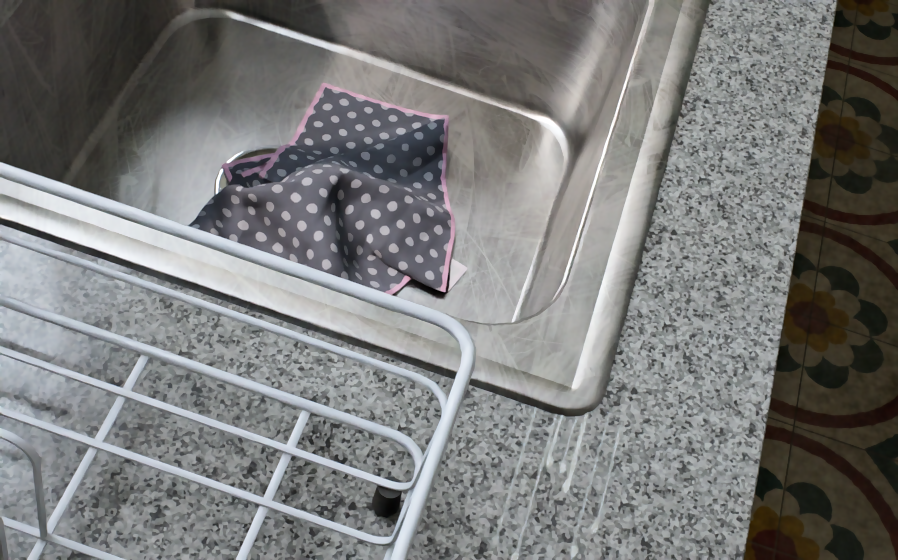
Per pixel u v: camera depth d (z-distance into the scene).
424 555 0.621
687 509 0.661
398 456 0.651
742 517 0.663
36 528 0.573
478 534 0.632
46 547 0.592
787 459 1.763
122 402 0.620
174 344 0.667
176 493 0.618
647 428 0.686
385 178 0.968
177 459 0.629
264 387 0.633
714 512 0.662
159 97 0.993
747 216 0.790
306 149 0.980
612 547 0.641
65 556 0.591
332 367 0.675
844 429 1.809
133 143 0.961
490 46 1.016
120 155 0.952
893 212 2.081
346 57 1.053
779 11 0.914
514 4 0.981
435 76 1.052
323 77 1.035
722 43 0.883
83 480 0.614
